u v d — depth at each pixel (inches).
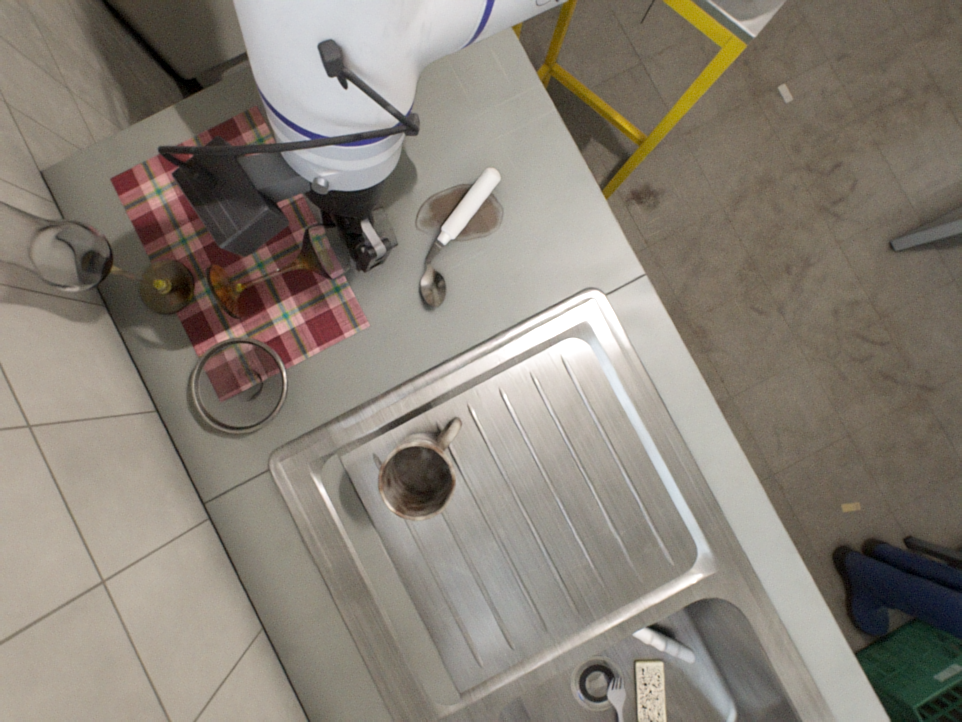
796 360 53.23
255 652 17.65
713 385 53.10
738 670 22.37
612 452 19.20
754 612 18.75
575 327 19.29
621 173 39.74
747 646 19.90
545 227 19.58
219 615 16.80
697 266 53.73
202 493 19.05
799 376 53.15
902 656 51.46
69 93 25.75
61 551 12.38
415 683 18.61
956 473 52.64
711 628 23.08
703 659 25.26
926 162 54.32
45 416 13.98
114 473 15.42
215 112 19.80
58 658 11.02
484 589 18.93
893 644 51.52
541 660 18.71
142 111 35.73
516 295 19.44
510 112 19.81
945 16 55.15
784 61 54.89
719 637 22.63
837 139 54.45
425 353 19.33
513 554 19.10
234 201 10.75
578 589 19.03
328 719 18.64
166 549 15.95
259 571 18.91
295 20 6.68
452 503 19.19
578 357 19.48
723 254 53.80
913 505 52.47
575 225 19.58
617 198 54.10
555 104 54.63
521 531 19.14
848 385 53.11
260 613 18.83
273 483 19.07
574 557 19.09
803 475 52.62
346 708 18.66
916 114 54.59
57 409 14.52
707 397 19.25
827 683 18.71
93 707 11.22
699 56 54.91
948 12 55.18
